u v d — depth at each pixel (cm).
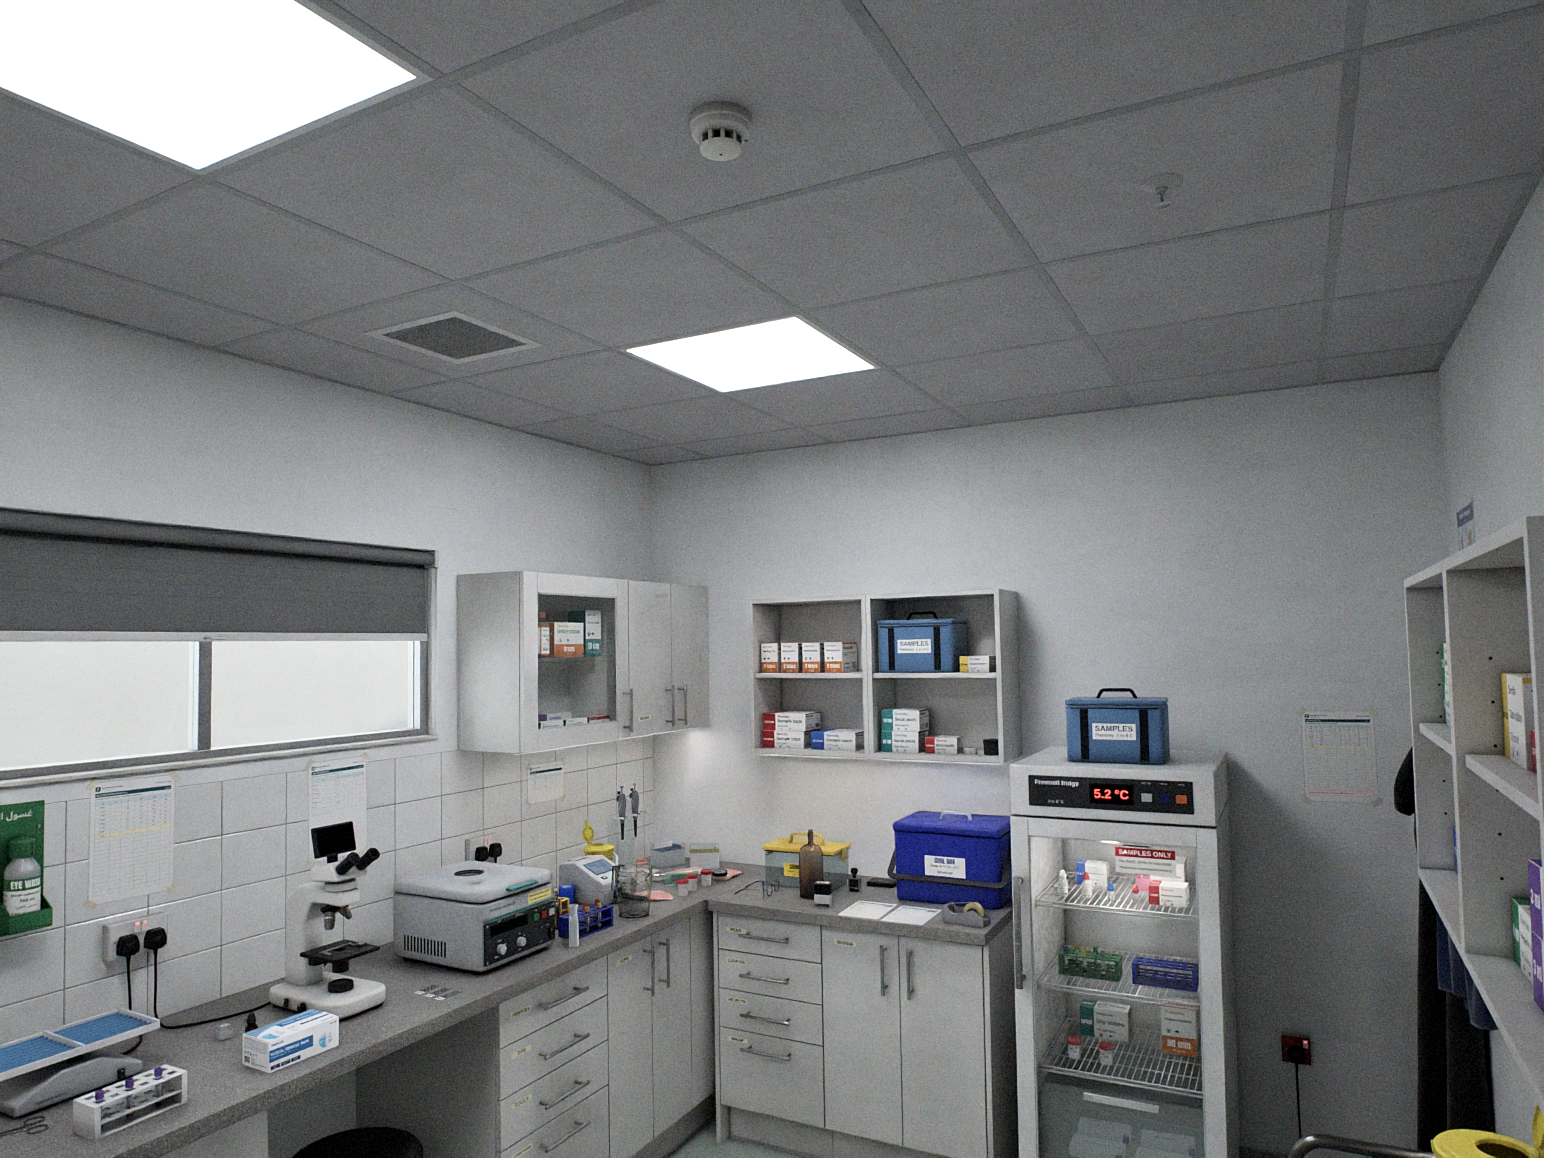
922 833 357.7
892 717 374.3
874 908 349.0
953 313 254.3
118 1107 194.1
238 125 156.5
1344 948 319.1
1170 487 351.2
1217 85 149.9
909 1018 330.3
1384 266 224.8
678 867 420.4
